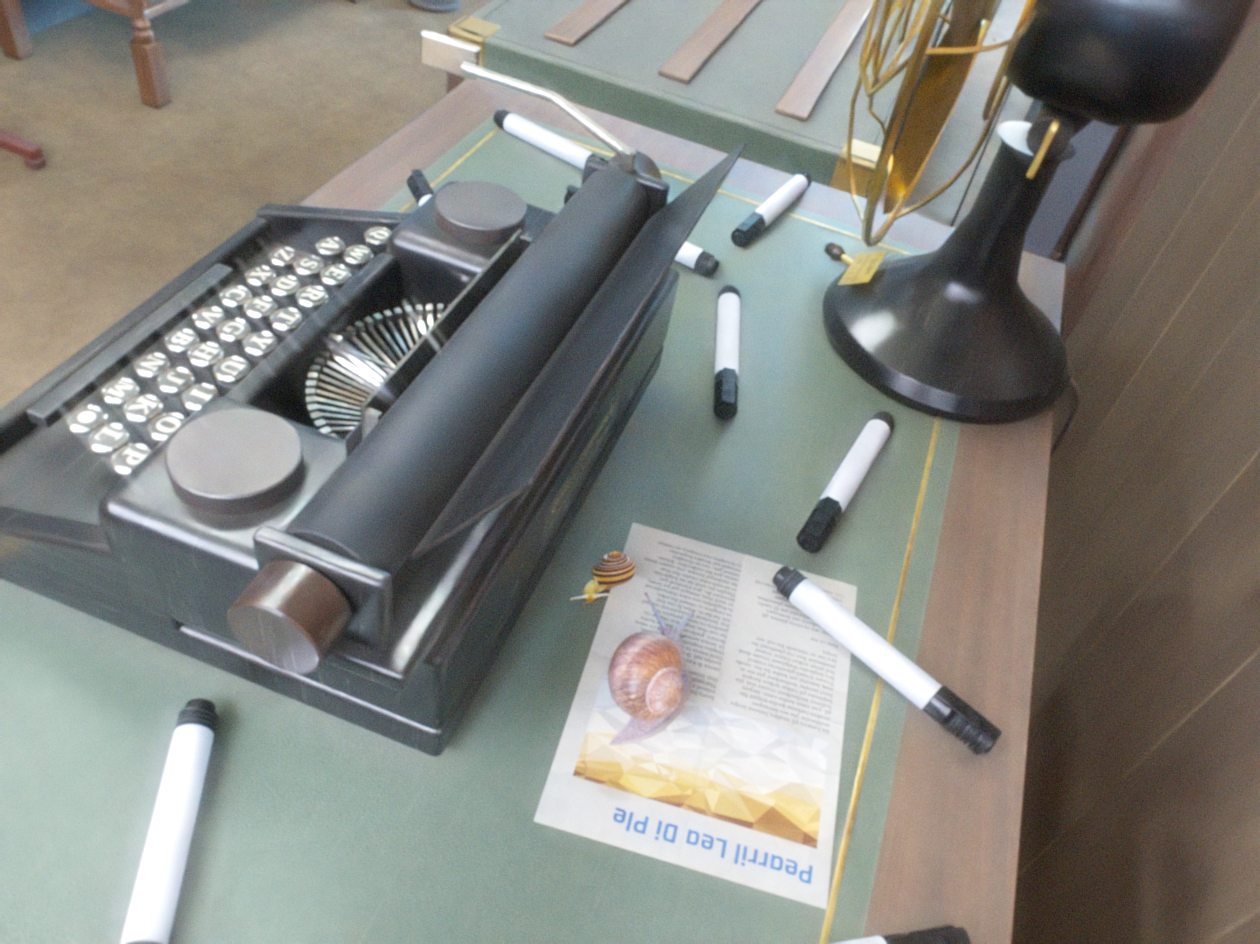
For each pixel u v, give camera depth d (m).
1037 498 0.602
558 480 0.439
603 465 0.541
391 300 0.534
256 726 0.415
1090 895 0.804
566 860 0.397
